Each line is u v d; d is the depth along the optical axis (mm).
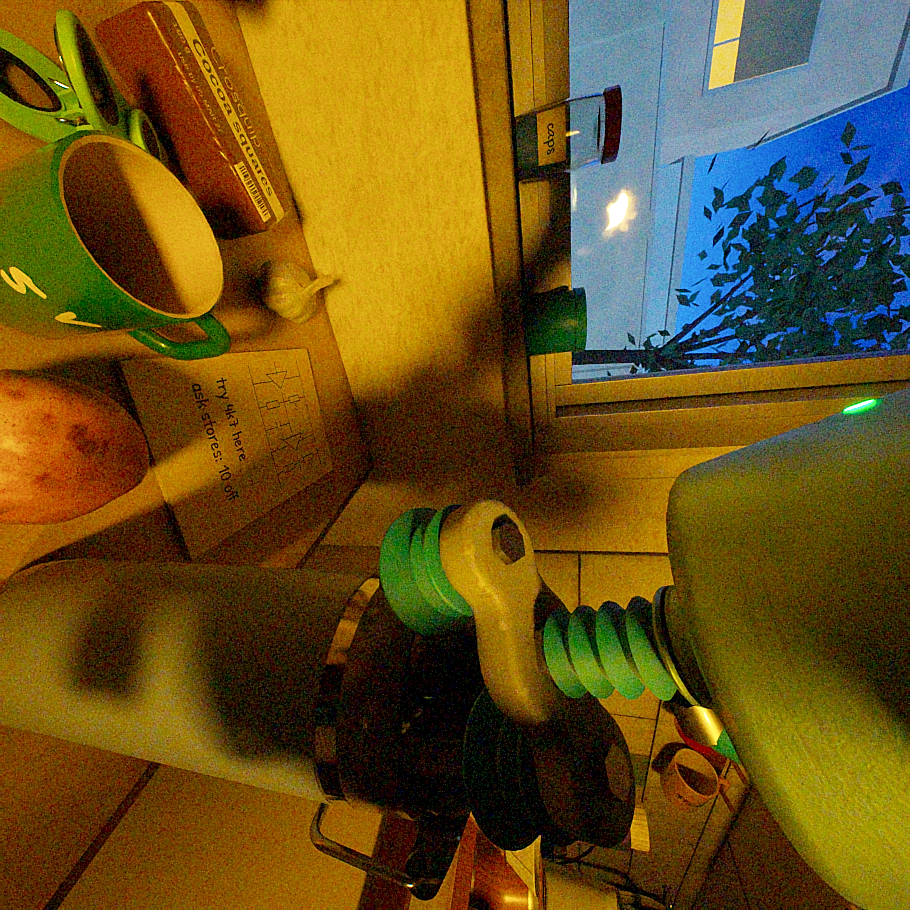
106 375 242
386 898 300
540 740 73
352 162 404
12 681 153
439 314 465
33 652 153
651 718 777
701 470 51
